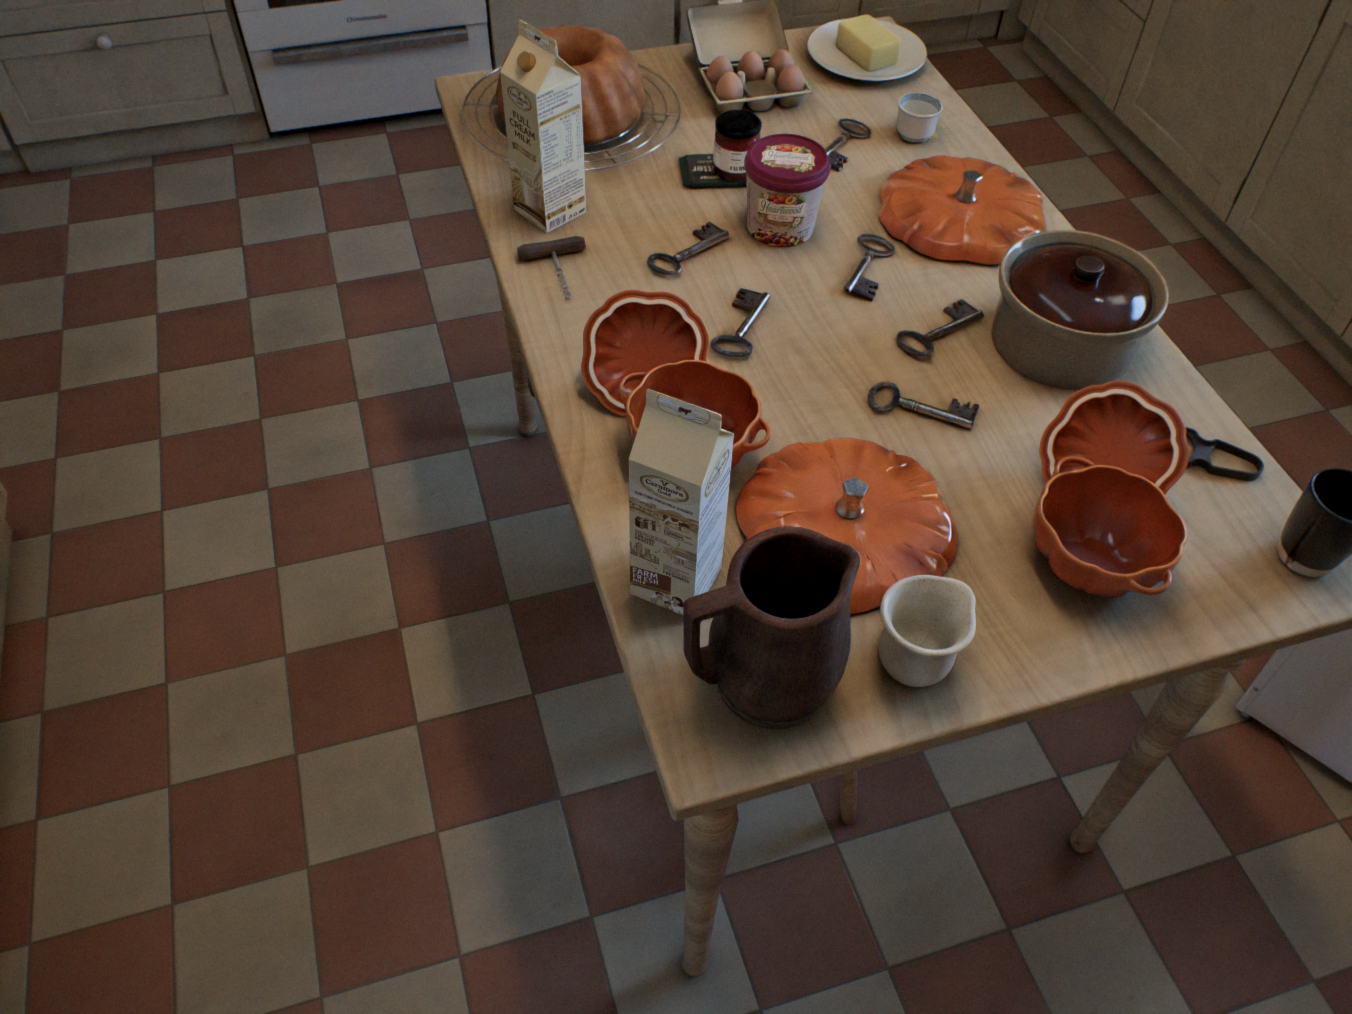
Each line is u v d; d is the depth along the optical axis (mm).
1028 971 1673
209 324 2540
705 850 1274
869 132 1725
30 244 2707
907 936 1701
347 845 1771
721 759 1050
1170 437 1208
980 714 1088
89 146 2887
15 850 1753
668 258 1513
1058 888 1754
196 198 2841
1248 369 2529
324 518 2190
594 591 2095
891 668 1088
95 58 2693
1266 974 1678
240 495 2222
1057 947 1696
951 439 1321
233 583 2087
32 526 2160
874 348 1420
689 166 1649
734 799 1038
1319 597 1187
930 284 1504
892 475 1243
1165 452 1225
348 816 1802
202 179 2893
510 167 1533
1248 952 1698
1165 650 1140
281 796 1821
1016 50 3418
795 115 1761
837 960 1676
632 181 1638
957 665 1122
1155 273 1374
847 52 1858
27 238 2722
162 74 2767
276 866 1747
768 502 1215
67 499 2205
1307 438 2395
